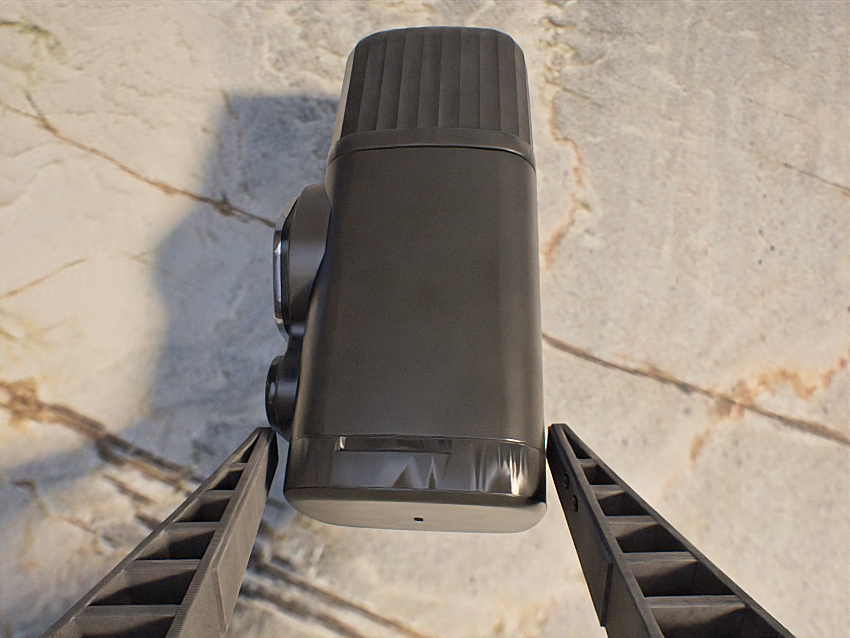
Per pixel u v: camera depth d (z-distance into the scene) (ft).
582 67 0.943
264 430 0.545
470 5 0.987
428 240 0.549
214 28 0.947
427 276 0.534
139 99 0.886
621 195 0.850
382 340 0.514
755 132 0.904
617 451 0.707
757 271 0.810
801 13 1.009
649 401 0.733
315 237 0.573
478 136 0.596
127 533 0.653
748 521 0.682
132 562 0.385
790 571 0.662
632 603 0.354
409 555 0.654
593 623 0.635
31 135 0.853
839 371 0.758
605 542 0.403
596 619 0.636
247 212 0.817
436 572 0.649
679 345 0.763
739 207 0.850
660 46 0.967
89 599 0.355
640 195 0.852
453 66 0.639
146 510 0.662
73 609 0.348
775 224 0.841
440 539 0.662
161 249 0.790
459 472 0.467
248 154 0.854
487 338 0.512
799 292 0.800
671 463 0.704
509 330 0.518
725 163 0.879
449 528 0.618
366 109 0.627
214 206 0.819
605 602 0.398
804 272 0.812
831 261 0.821
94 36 0.931
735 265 0.812
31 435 0.690
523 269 0.549
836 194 0.865
